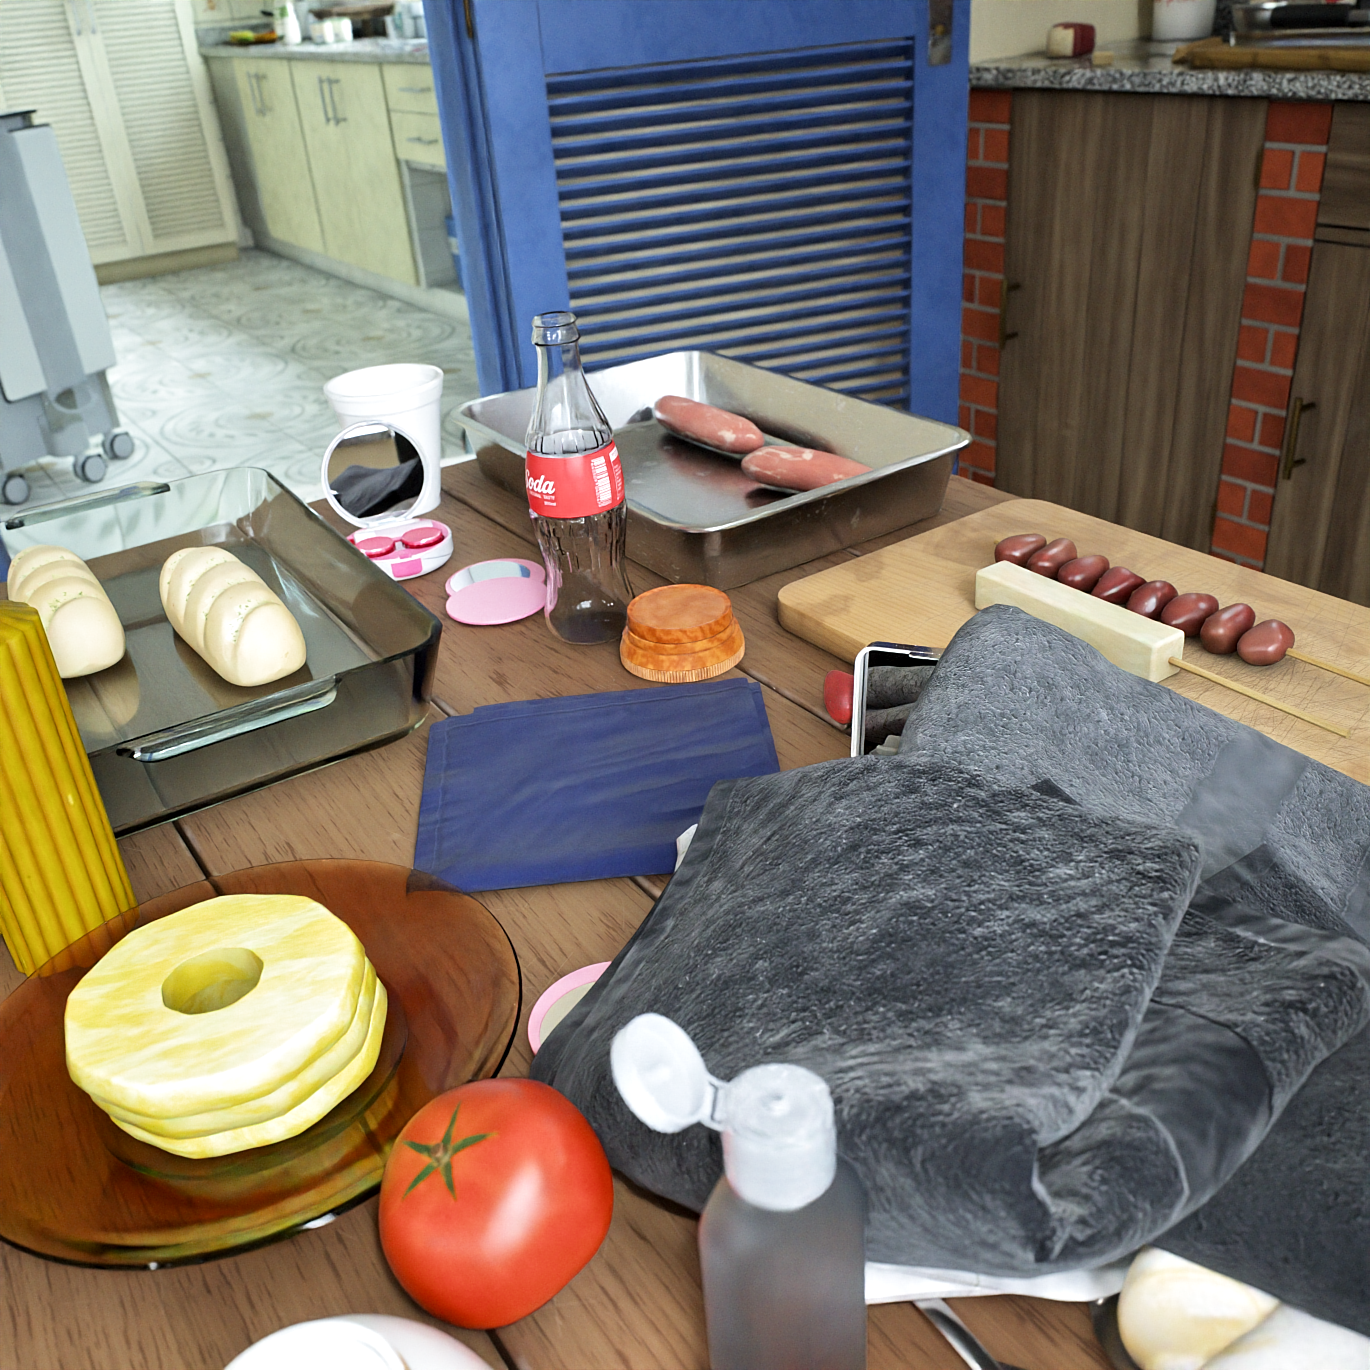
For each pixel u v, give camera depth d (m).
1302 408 2.009
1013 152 2.344
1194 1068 0.312
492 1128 0.351
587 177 2.077
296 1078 0.407
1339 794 0.482
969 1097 0.295
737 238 2.276
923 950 0.361
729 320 2.177
